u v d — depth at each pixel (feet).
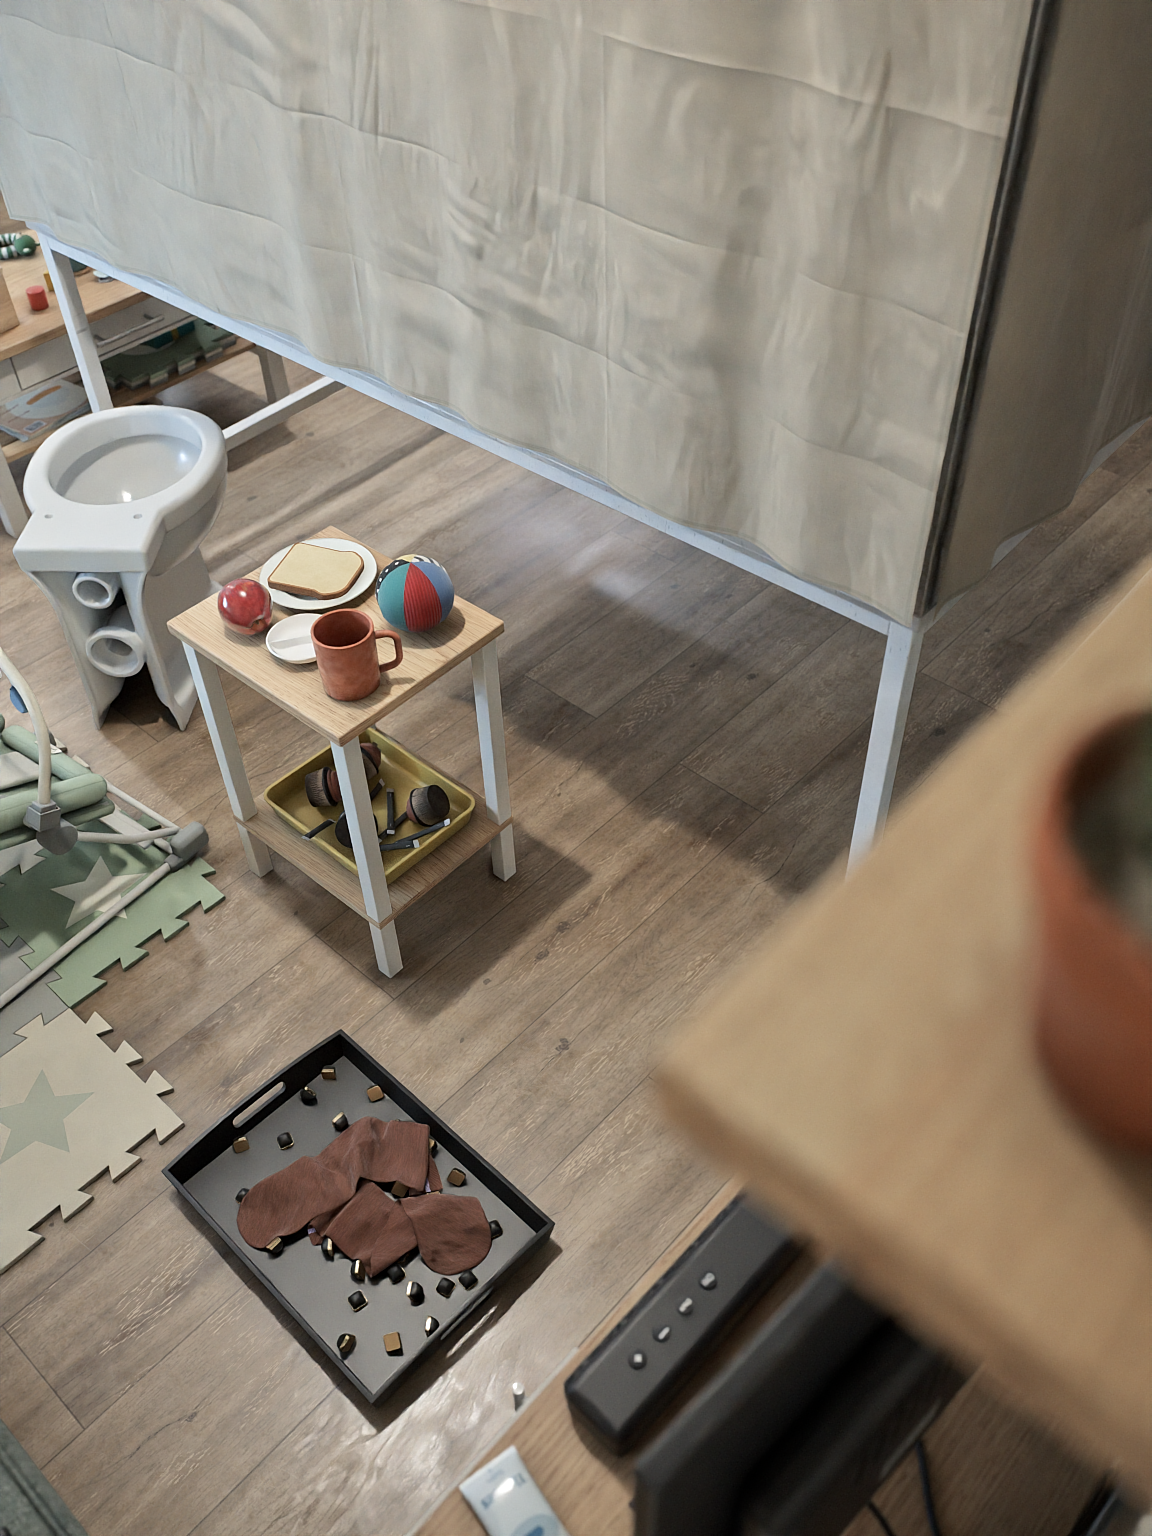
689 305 4.778
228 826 7.789
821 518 4.936
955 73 3.728
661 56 4.292
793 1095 1.020
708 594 9.207
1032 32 3.585
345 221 5.840
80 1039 6.743
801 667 8.651
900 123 3.920
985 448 4.592
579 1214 6.060
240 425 9.553
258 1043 6.740
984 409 4.403
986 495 4.778
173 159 6.351
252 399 11.194
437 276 5.657
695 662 8.711
